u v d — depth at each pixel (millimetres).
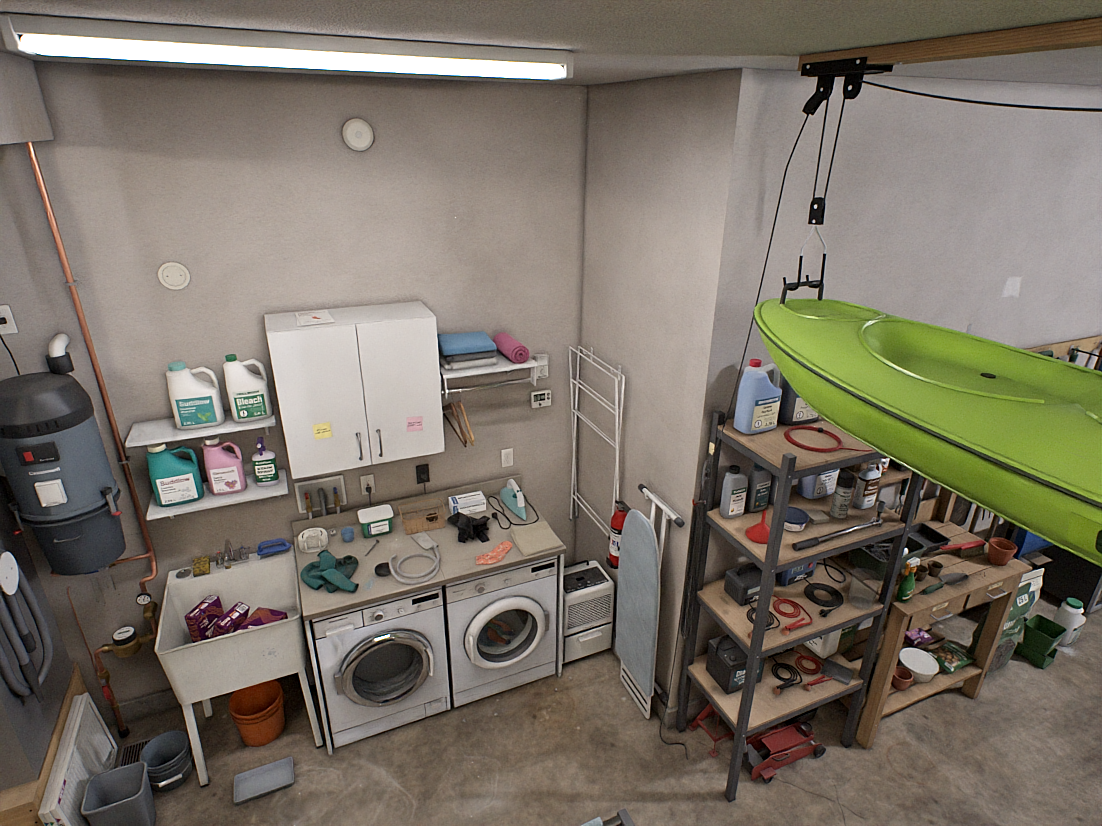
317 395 2870
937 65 2038
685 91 2472
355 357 2875
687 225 2589
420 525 3481
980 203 2893
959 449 1247
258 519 3309
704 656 3255
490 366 3227
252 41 1440
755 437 2563
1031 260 3192
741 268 2489
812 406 1656
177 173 2624
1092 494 1054
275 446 3203
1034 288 3288
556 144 3207
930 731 3411
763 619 2602
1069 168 3047
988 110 2701
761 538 2620
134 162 2555
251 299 2909
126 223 2618
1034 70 2193
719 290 2485
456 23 1296
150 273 2715
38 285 2578
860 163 2532
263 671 2956
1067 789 3128
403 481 3565
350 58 1532
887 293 2869
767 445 2500
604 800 3037
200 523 3196
